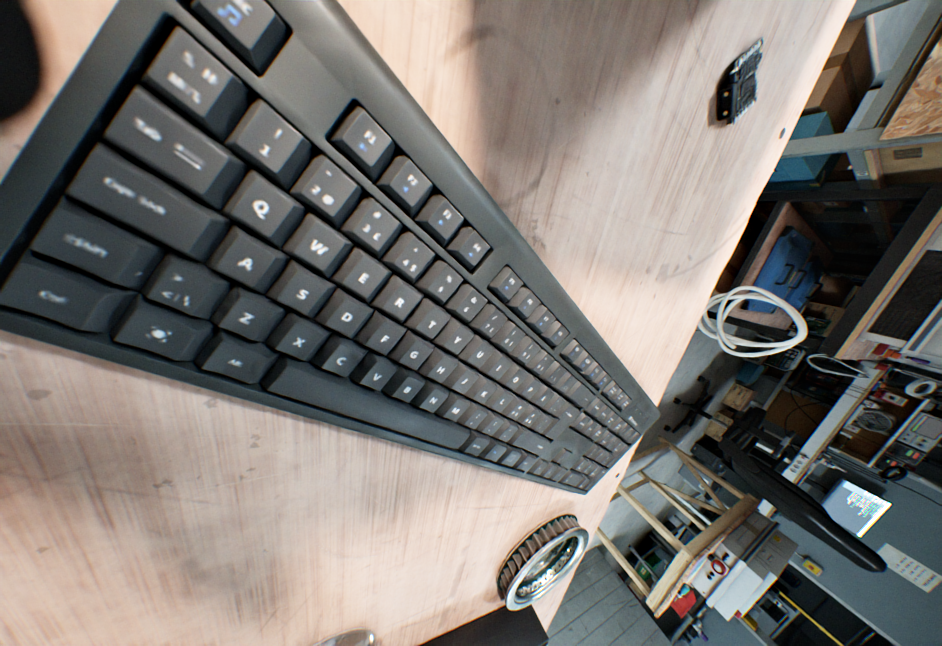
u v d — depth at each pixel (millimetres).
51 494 103
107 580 123
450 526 234
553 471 250
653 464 3089
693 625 3666
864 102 2086
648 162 179
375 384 131
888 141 889
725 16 163
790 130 244
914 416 2366
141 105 68
